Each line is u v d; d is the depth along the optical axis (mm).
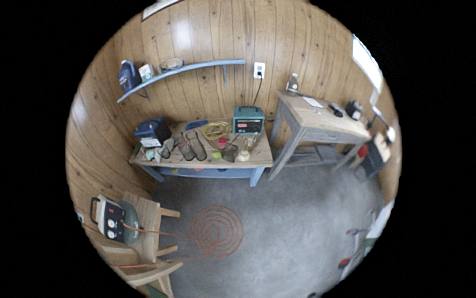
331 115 468
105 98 285
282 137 1107
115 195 443
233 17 229
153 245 360
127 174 651
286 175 1132
